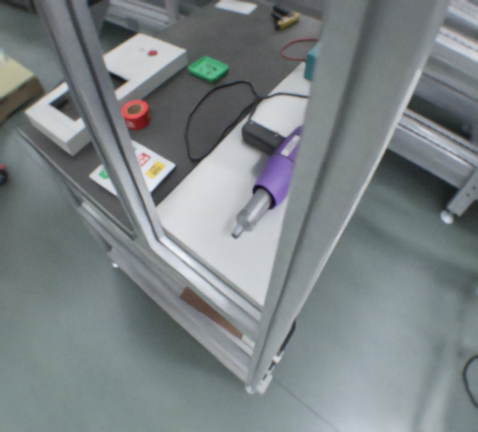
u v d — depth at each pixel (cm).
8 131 185.4
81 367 109.7
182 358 112.8
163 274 85.3
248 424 100.8
